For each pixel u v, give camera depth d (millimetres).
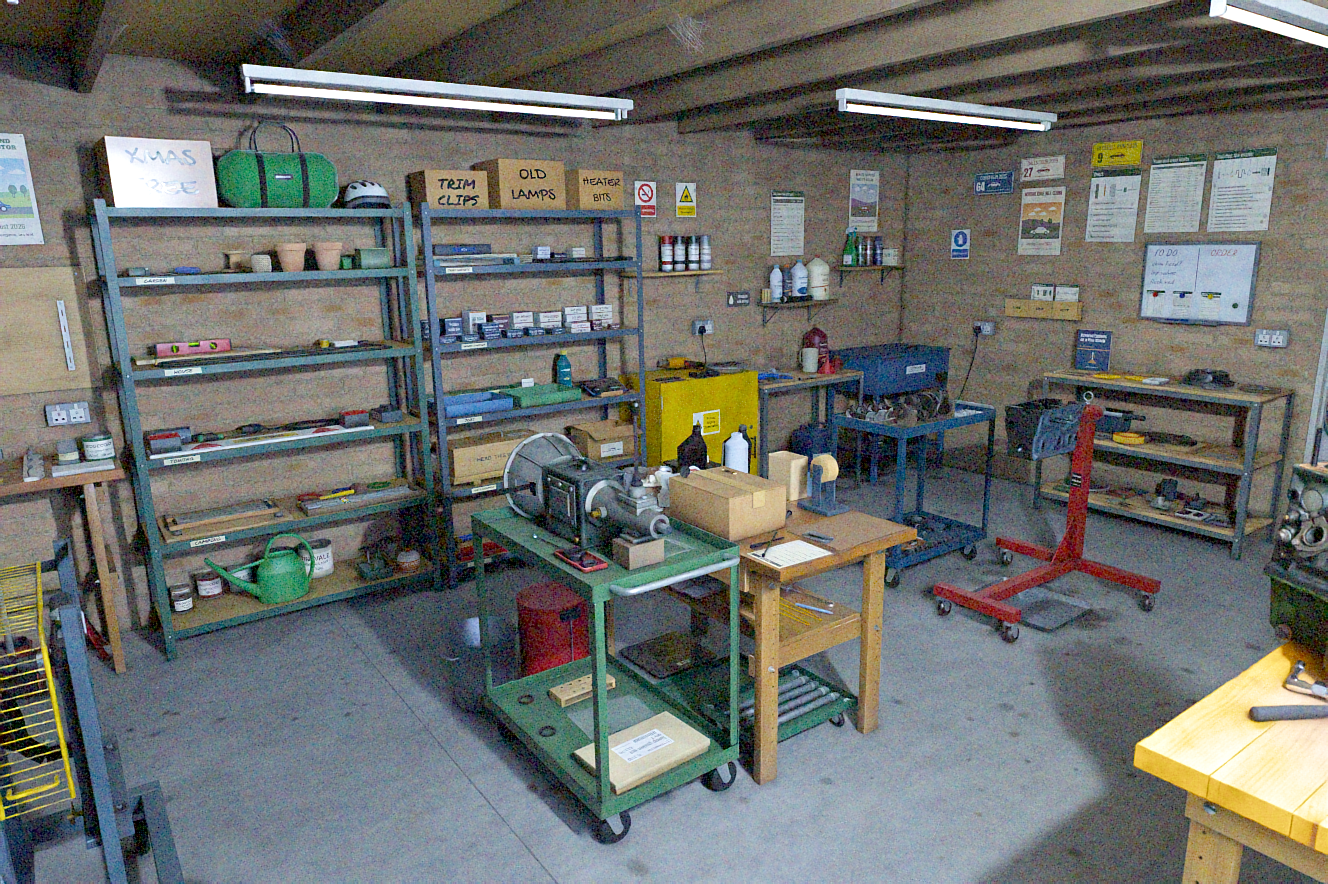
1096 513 5342
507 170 4192
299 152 3695
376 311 4323
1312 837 1213
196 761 2924
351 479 4400
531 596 3292
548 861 2423
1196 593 4138
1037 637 3716
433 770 2851
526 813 2628
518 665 3549
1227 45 3325
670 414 4945
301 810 2661
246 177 3580
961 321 6208
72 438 3675
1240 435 4849
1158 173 4989
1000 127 5419
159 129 3662
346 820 2611
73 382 3626
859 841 2482
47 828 2303
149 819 2313
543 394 4483
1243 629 3757
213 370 3549
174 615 3799
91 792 1877
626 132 4968
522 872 2383
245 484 4109
